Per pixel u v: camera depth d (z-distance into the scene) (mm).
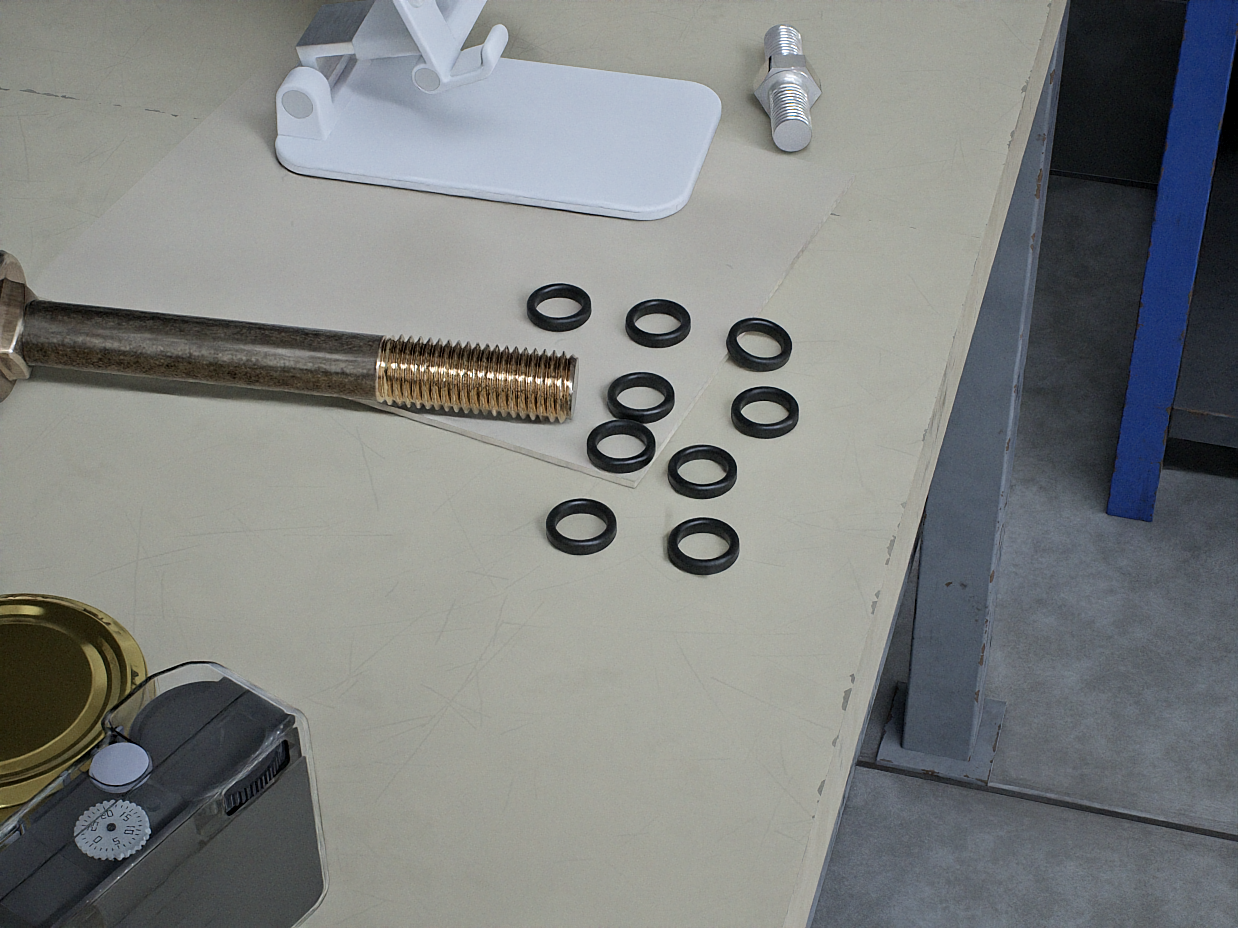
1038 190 1455
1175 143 1742
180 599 626
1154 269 1814
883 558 634
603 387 682
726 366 692
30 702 586
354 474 661
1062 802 1761
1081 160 2301
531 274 720
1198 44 1688
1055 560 1938
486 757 586
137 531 645
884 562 633
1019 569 1931
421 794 578
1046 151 1446
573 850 565
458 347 662
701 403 681
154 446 670
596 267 722
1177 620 1888
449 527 645
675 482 651
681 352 692
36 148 775
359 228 737
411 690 602
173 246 732
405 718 595
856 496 652
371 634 616
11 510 652
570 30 823
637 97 776
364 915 552
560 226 737
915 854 1722
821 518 646
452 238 733
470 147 757
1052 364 2115
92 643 601
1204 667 1851
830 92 793
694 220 738
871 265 726
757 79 779
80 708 584
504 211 743
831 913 1685
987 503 1618
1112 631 1880
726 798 576
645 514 648
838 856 1722
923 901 1692
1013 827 1739
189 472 662
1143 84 2232
